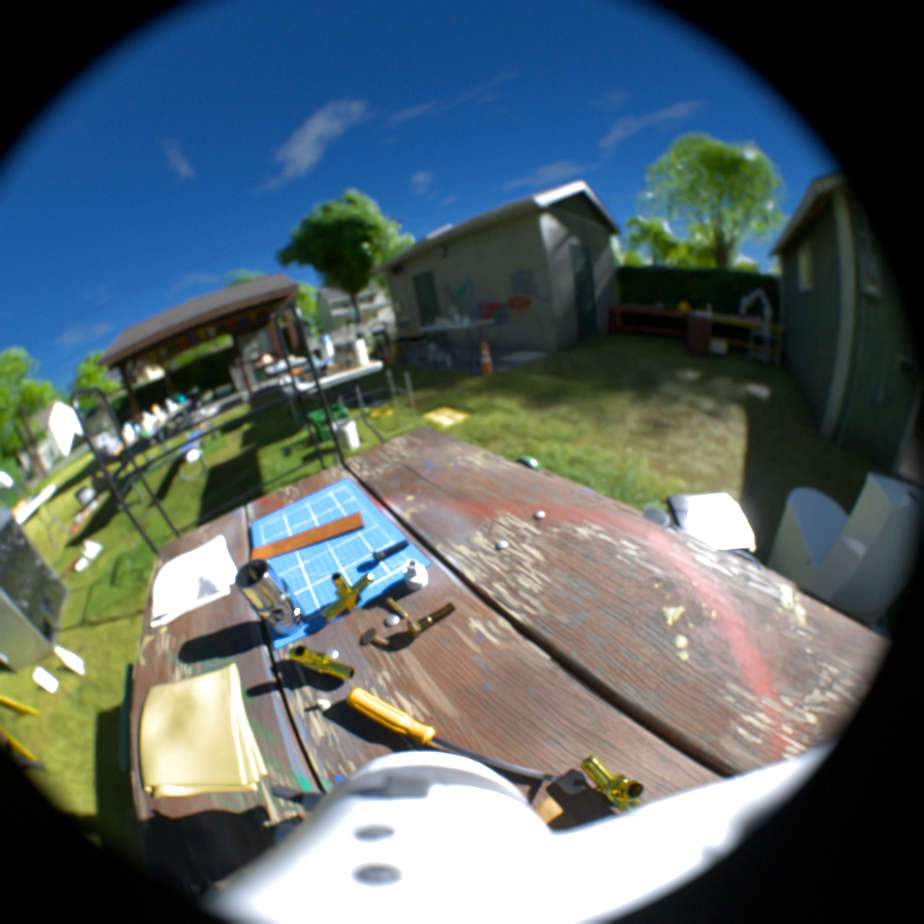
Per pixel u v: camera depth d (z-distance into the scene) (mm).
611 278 5183
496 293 5098
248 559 414
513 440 2179
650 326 5180
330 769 144
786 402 1594
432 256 6010
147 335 4255
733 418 1680
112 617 1015
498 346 5708
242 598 337
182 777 101
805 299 1181
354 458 671
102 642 848
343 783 52
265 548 424
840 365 620
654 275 4504
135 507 2359
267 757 149
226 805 93
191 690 192
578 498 426
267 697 208
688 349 3466
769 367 2460
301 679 229
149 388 7588
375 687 219
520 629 263
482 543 368
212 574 377
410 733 165
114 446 1922
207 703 185
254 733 170
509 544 356
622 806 66
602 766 101
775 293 2301
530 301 4563
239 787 114
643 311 4635
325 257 10075
